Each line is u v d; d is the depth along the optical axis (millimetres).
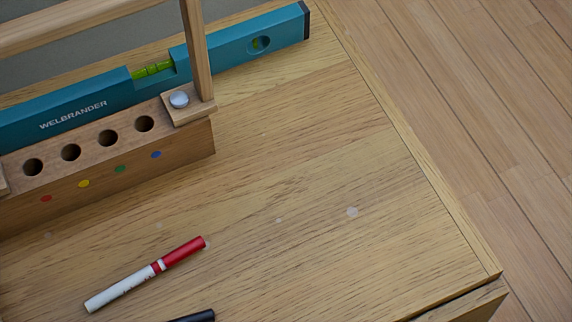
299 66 900
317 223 792
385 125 857
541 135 1799
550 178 1738
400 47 1937
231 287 755
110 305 745
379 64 1909
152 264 754
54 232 786
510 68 1903
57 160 750
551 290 1596
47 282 758
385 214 798
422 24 1978
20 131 815
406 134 850
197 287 755
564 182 1732
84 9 603
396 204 804
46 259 770
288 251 776
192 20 663
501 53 1928
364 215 797
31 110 806
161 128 770
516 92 1864
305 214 798
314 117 862
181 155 808
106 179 779
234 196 809
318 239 783
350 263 769
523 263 1628
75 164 748
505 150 1777
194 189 813
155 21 1251
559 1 2021
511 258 1634
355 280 759
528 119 1823
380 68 1902
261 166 828
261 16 875
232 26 867
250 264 768
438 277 761
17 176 741
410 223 793
